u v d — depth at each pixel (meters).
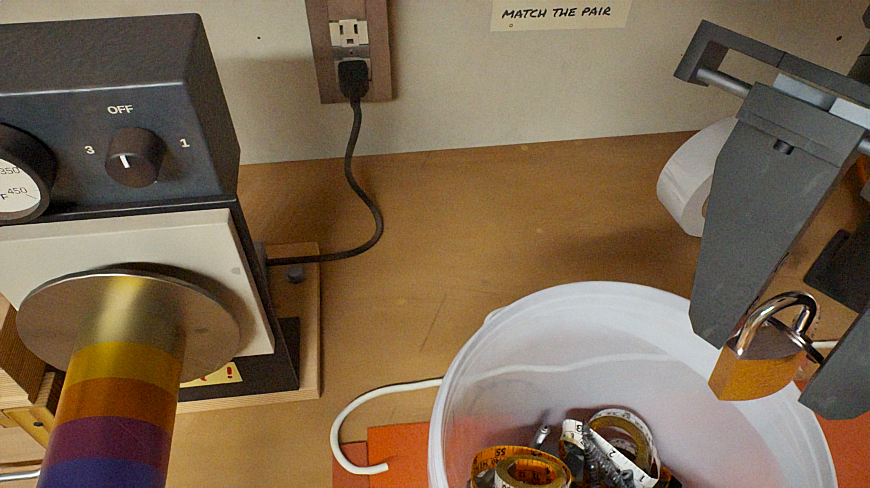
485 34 0.659
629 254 0.657
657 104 0.757
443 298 0.621
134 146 0.318
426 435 0.532
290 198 0.704
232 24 0.618
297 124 0.717
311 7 0.564
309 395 0.547
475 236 0.671
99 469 0.315
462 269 0.644
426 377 0.568
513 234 0.673
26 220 0.336
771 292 0.628
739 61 0.723
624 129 0.781
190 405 0.536
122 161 0.315
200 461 0.520
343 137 0.739
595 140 0.766
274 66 0.658
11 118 0.315
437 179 0.724
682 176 0.611
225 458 0.521
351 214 0.689
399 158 0.745
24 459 0.806
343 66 0.600
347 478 0.507
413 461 0.519
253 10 0.610
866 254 0.579
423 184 0.718
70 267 0.373
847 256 0.603
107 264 0.375
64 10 0.589
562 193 0.711
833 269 0.624
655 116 0.771
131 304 0.370
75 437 0.324
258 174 0.727
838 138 0.194
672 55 0.706
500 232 0.675
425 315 0.609
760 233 0.216
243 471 0.515
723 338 0.227
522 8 0.641
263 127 0.715
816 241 0.669
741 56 0.718
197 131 0.334
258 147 0.736
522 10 0.643
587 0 0.643
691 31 0.685
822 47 0.722
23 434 0.757
